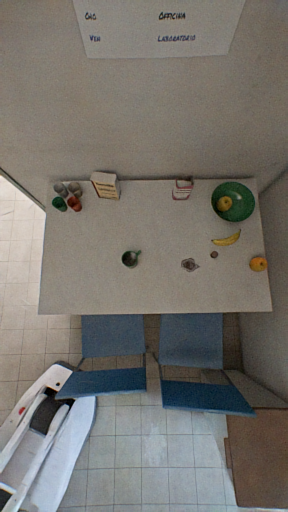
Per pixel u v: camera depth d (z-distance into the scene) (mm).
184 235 1074
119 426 1549
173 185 1129
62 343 1664
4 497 971
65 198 1118
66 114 747
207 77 633
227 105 724
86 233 1079
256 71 625
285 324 1123
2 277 1770
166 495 1472
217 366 1200
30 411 1159
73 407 1272
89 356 1214
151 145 902
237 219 1047
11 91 672
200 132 836
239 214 1070
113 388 876
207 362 1205
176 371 1619
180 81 642
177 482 1485
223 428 1098
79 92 670
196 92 676
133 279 1031
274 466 972
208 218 1091
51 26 523
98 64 595
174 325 1246
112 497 1472
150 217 1094
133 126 800
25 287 1752
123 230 1081
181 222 1087
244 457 978
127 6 488
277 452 982
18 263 1792
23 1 487
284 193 1117
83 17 504
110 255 1055
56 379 1399
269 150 951
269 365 1279
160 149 927
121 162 1013
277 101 719
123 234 1076
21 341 1669
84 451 1522
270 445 987
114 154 955
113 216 1096
